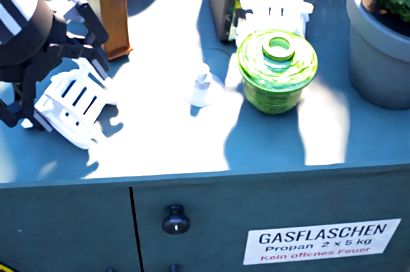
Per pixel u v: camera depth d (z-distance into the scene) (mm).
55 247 791
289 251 856
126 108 715
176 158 677
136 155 678
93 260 829
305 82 653
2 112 592
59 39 587
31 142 685
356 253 883
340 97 732
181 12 809
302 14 786
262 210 758
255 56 660
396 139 698
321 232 819
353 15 649
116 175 663
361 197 755
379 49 634
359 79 715
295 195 737
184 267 868
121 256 826
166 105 719
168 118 708
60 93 698
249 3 714
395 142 696
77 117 648
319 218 788
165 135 694
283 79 647
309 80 656
